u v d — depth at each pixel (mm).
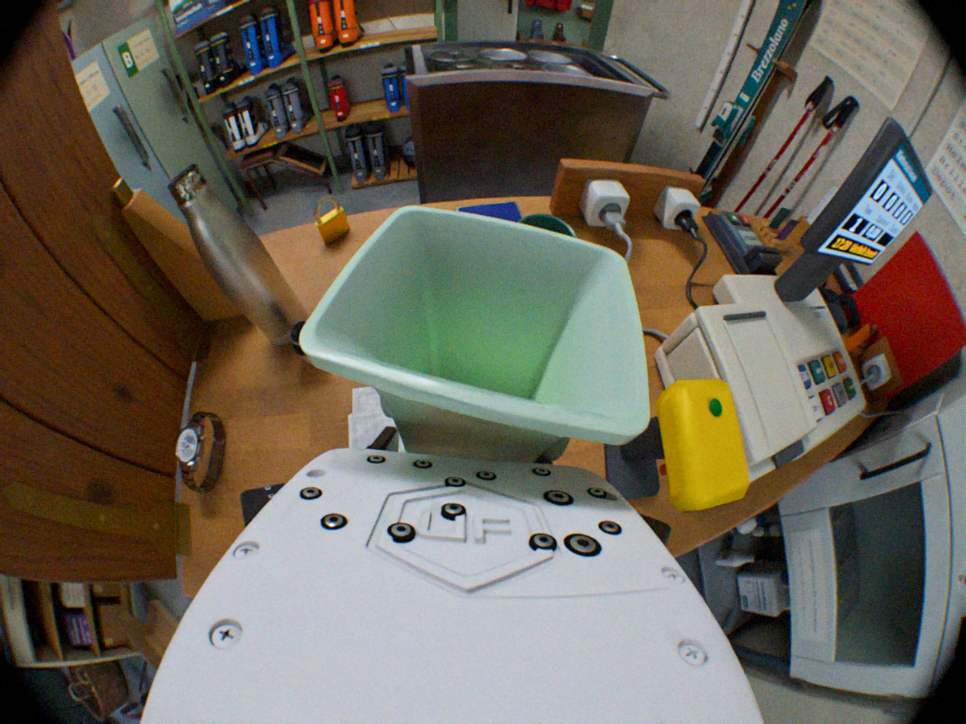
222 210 226
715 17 697
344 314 84
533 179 1253
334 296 82
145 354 266
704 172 1039
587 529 64
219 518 290
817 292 427
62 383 128
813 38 337
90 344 171
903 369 314
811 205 673
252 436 340
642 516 107
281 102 1347
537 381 144
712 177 1043
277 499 62
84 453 147
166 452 289
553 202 497
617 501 79
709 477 183
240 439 336
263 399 361
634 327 86
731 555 850
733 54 728
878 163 118
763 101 700
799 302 407
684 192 456
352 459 89
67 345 136
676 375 351
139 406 248
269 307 326
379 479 79
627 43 1362
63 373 130
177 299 335
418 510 68
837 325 408
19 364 72
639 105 956
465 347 143
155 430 273
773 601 652
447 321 135
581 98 932
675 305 447
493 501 75
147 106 732
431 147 1041
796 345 365
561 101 941
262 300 312
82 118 92
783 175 758
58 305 122
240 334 401
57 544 79
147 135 804
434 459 97
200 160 1293
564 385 104
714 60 843
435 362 154
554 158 1169
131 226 218
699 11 756
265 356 387
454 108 920
